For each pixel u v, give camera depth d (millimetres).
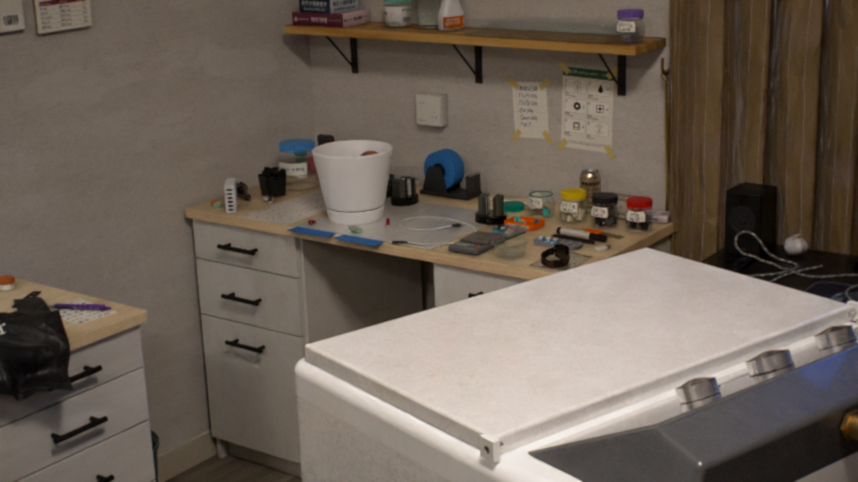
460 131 3638
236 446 3758
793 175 2987
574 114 3408
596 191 3332
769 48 3030
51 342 2563
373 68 3765
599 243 3091
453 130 3652
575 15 3336
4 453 2518
